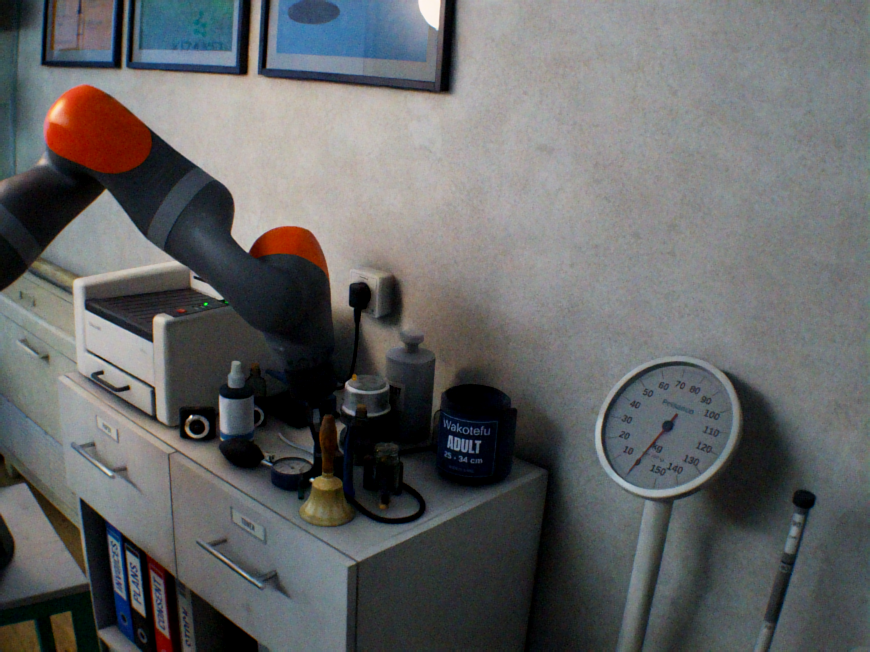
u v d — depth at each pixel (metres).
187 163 1.353
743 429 1.302
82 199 1.381
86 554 1.936
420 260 1.692
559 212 1.463
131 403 1.668
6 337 2.593
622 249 1.395
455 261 1.634
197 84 2.087
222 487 1.421
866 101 1.084
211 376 1.643
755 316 1.260
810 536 1.246
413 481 1.486
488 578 1.499
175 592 1.793
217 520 1.447
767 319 1.247
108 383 1.660
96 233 2.561
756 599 1.324
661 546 1.310
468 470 1.466
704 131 1.262
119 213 2.444
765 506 1.294
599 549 1.523
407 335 1.593
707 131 1.259
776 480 1.275
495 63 1.494
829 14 1.092
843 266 1.153
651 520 1.298
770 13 1.152
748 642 1.343
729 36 1.204
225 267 1.298
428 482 1.486
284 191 1.927
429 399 1.622
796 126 1.163
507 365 1.594
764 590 1.312
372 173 1.737
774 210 1.211
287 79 1.861
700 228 1.297
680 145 1.294
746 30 1.183
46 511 2.685
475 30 1.509
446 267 1.651
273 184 1.949
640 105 1.326
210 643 1.676
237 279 1.294
